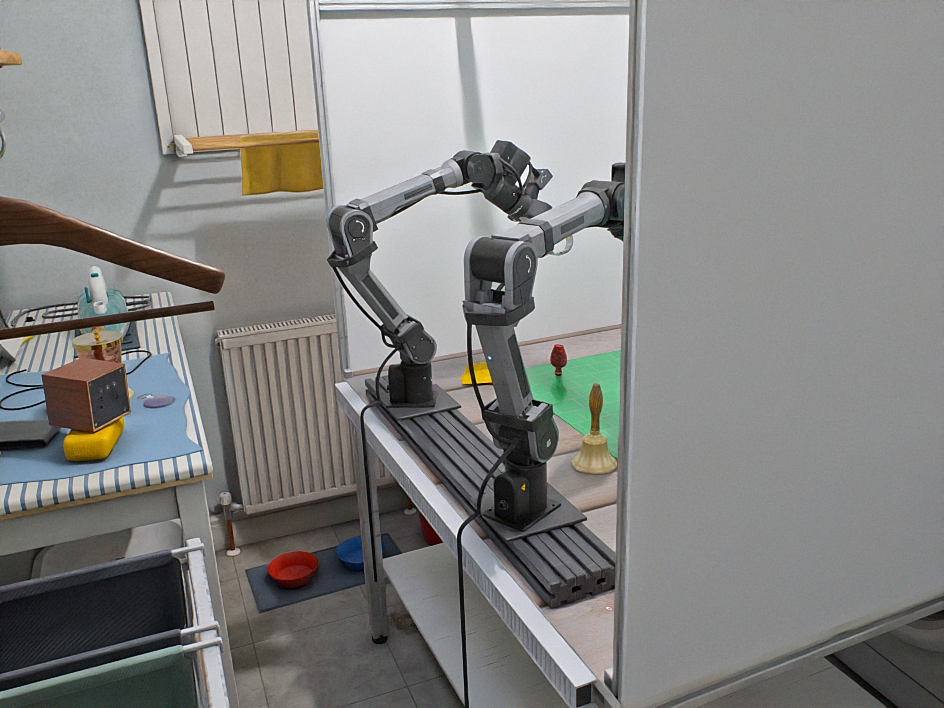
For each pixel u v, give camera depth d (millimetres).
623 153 2168
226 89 2318
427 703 2032
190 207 2381
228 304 2503
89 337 1520
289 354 2525
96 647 1271
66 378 1327
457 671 1799
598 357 2066
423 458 1560
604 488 1447
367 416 1784
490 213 2064
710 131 777
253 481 2603
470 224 2050
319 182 2177
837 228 878
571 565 1162
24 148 2184
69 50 2157
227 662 1475
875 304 935
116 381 1385
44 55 2139
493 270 1109
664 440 866
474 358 2098
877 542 1065
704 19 740
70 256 2301
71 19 2138
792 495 972
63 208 2260
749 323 867
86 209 2282
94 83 2200
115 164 2276
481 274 1129
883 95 851
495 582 1203
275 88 2366
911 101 869
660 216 782
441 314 2090
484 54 1939
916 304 963
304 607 2409
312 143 2147
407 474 1527
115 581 1252
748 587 988
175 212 2370
